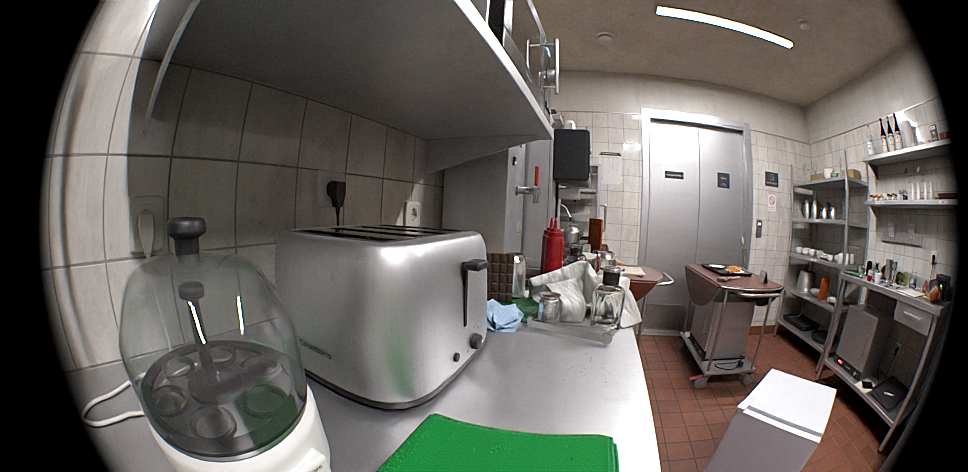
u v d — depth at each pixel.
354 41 0.328
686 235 2.599
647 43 1.968
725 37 1.494
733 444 0.658
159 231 0.228
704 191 2.518
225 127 0.344
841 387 0.808
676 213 2.623
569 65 2.652
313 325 0.302
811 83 1.407
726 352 1.673
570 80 2.789
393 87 0.519
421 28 0.317
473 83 0.511
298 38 0.286
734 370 1.478
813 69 1.199
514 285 0.777
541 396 0.351
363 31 0.306
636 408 0.306
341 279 0.286
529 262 1.144
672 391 1.629
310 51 0.330
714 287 1.570
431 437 0.246
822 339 1.328
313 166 0.571
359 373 0.285
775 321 2.188
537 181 1.130
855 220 1.194
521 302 0.761
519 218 1.238
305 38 0.291
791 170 2.009
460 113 0.700
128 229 0.162
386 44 0.350
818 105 1.603
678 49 1.920
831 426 0.557
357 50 0.356
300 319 0.311
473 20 0.312
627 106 2.639
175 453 0.051
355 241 0.301
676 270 2.642
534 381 0.389
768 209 2.211
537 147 1.283
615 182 2.722
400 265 0.295
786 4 0.764
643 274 1.840
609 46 2.158
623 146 2.680
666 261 2.672
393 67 0.430
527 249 1.318
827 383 0.974
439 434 0.254
